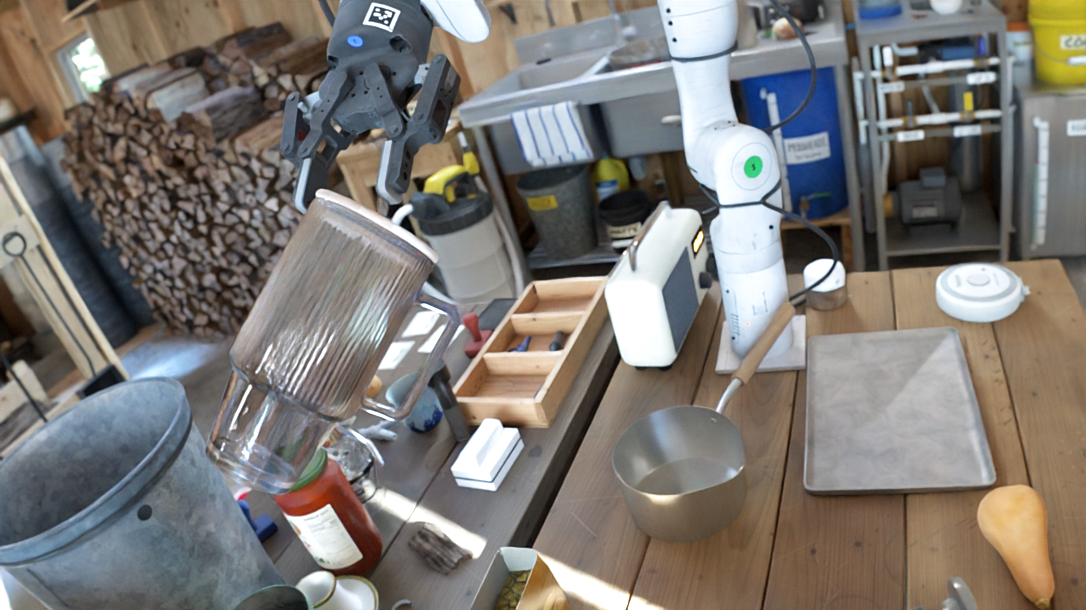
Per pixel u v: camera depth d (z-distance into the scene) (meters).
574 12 2.795
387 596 0.828
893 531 0.660
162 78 3.065
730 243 0.883
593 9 2.828
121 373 1.787
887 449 0.752
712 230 0.907
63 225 3.767
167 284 3.657
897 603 0.589
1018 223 2.037
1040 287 0.907
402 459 1.070
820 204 2.379
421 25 0.488
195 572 0.689
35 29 4.003
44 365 4.347
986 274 0.922
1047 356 0.788
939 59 1.924
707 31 0.759
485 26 0.515
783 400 0.888
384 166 0.436
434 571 0.846
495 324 1.338
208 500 0.722
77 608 0.622
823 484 0.741
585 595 0.715
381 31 0.464
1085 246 1.961
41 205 3.635
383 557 0.893
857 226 2.220
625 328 0.991
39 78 4.377
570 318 1.215
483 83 3.210
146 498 0.635
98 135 3.294
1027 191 1.956
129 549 0.624
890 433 0.771
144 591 0.644
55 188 4.088
